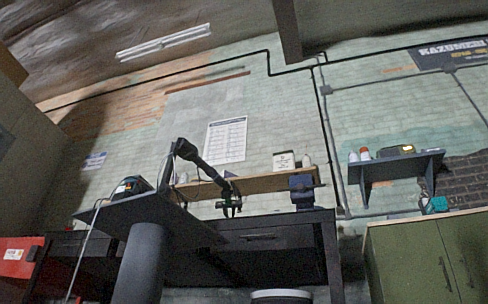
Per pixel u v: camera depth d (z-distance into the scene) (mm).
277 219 1182
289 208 1974
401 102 2240
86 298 2013
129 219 933
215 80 3301
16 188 2660
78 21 3531
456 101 2068
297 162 2198
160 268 889
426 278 1048
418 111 2130
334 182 1952
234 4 3249
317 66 2883
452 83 2188
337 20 2798
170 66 3918
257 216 1215
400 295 1045
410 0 2481
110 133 3325
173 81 3620
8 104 2683
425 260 1091
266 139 2457
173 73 3686
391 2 2519
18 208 2646
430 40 2601
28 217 2740
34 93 4566
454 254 1062
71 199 2796
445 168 1776
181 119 3044
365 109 2316
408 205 1715
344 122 2307
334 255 1023
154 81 3787
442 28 2657
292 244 1097
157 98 3477
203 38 3674
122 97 3805
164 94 3472
